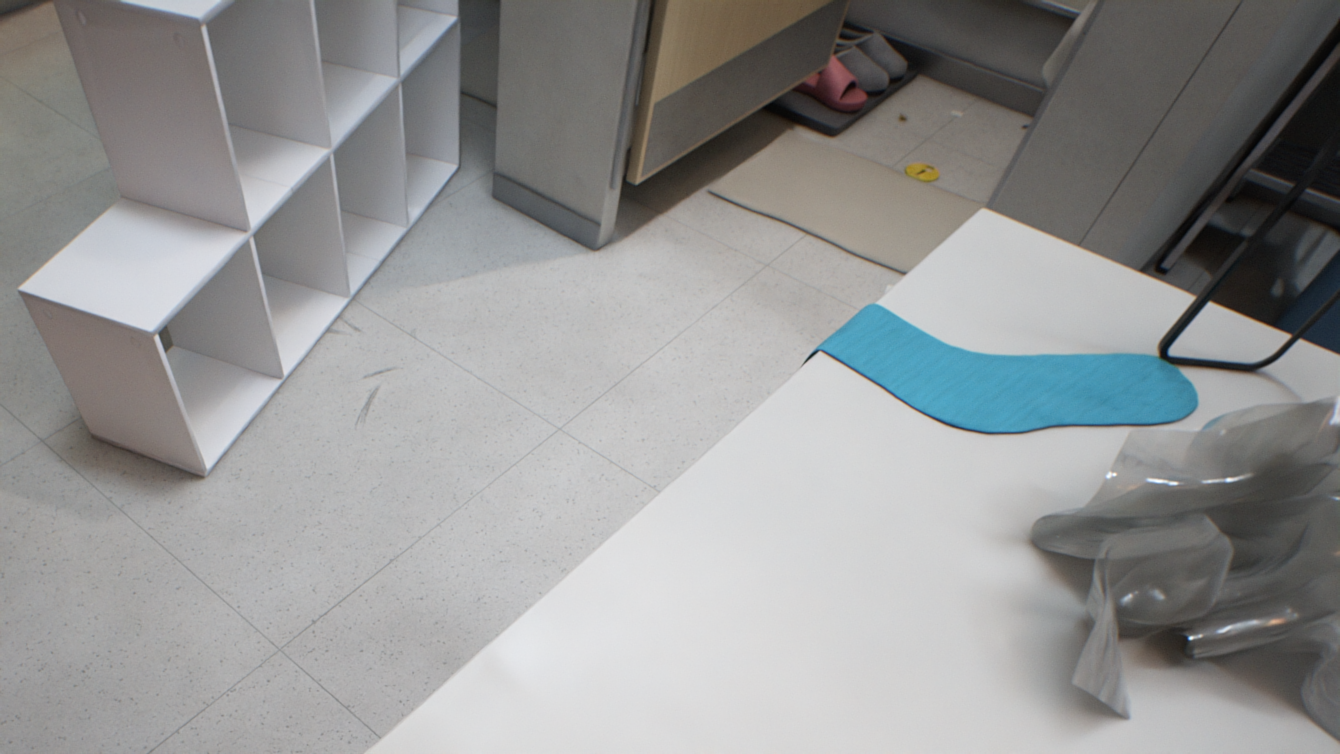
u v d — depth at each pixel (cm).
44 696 144.1
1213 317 62.9
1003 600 50.4
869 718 46.5
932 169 220.2
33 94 243.5
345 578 156.1
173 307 142.4
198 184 148.8
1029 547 52.3
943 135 228.1
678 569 51.7
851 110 232.3
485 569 156.8
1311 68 191.3
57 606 153.5
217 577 156.4
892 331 62.1
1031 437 57.0
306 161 164.0
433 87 207.7
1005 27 225.0
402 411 177.7
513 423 175.7
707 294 195.9
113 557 159.0
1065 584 50.9
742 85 197.5
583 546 159.3
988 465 55.7
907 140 227.1
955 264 66.3
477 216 211.9
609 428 174.7
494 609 152.3
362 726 140.7
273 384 180.4
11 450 173.1
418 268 201.7
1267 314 190.4
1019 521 53.4
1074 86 125.3
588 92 179.6
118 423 166.2
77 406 167.5
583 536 160.5
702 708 46.9
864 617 49.8
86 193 218.5
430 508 164.3
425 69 205.0
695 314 192.4
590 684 47.7
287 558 158.5
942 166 220.8
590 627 49.7
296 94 159.8
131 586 155.6
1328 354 60.7
